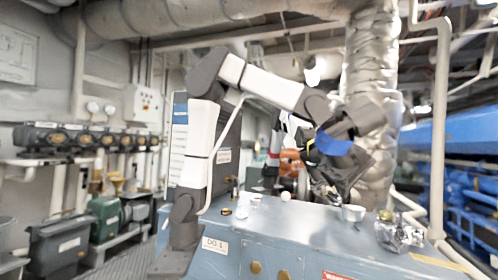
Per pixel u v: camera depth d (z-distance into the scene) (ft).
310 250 1.616
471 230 6.707
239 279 1.812
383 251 1.598
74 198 6.613
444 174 8.786
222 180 2.619
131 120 6.644
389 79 3.828
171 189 2.204
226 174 2.720
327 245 1.622
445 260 1.552
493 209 6.660
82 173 5.922
